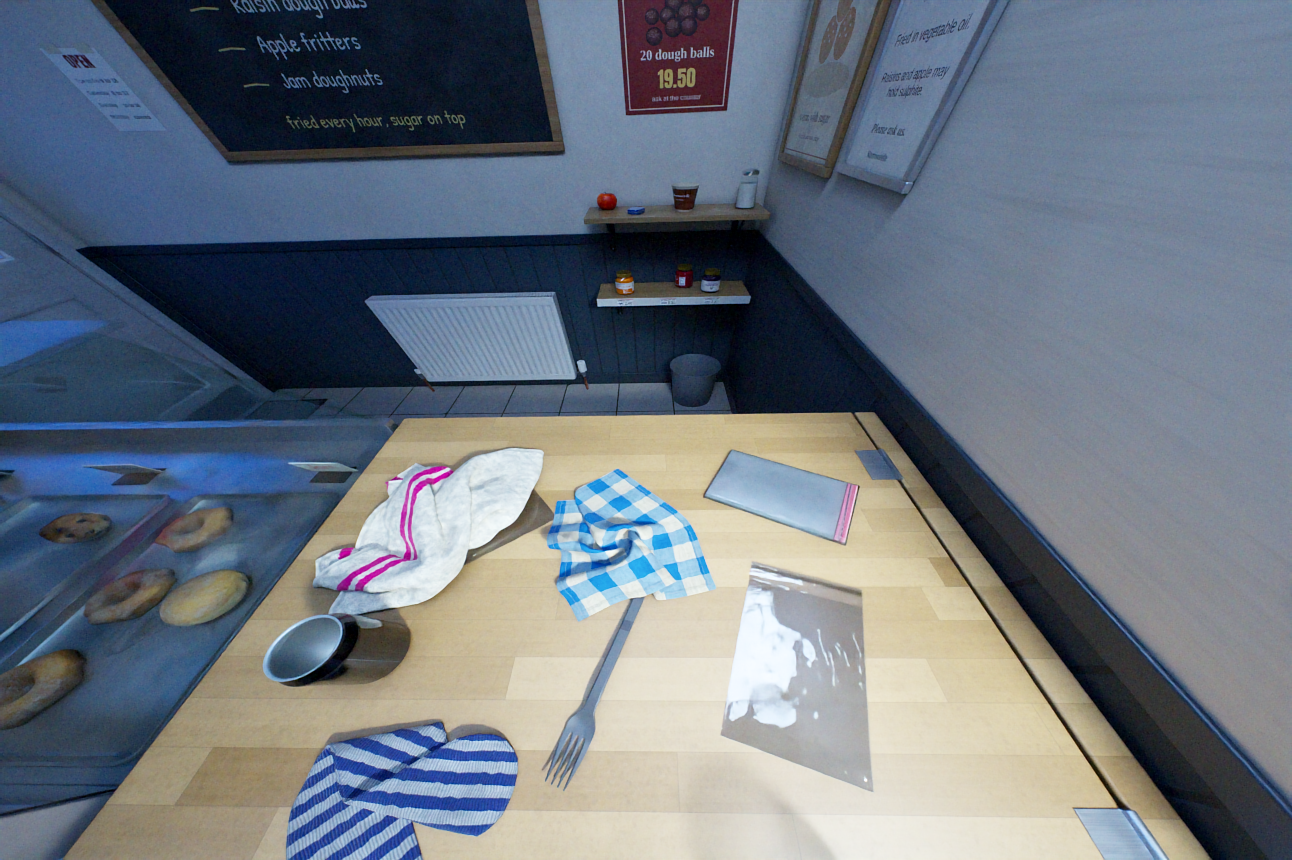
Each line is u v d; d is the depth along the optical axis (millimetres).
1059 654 387
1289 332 242
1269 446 251
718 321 1787
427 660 392
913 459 598
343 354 1982
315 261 1534
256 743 343
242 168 1249
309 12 945
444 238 1442
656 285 1576
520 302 1595
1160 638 308
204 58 1017
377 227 1414
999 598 425
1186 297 288
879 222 669
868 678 370
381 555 461
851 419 671
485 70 1035
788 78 1055
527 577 459
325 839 295
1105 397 342
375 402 2088
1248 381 259
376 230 1423
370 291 1653
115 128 1158
